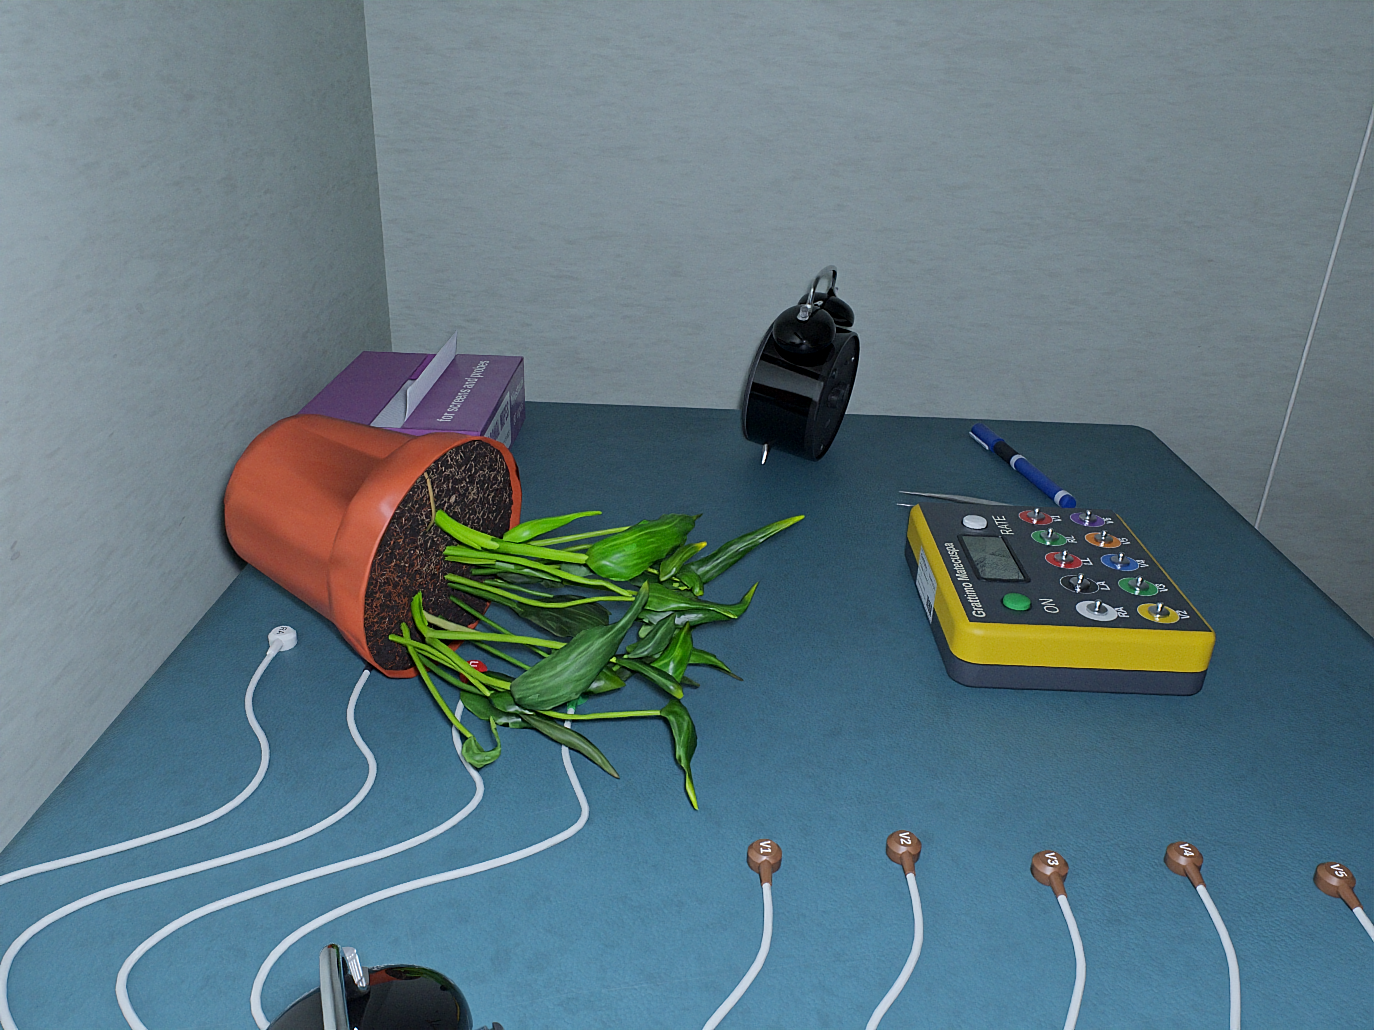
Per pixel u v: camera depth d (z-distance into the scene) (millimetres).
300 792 436
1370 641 580
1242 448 1020
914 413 1011
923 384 999
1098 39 875
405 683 509
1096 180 921
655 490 728
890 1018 346
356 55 862
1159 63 881
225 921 373
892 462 790
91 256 499
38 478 466
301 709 487
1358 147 905
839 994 354
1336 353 980
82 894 382
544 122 910
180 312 587
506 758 460
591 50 885
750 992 354
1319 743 491
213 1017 338
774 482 748
